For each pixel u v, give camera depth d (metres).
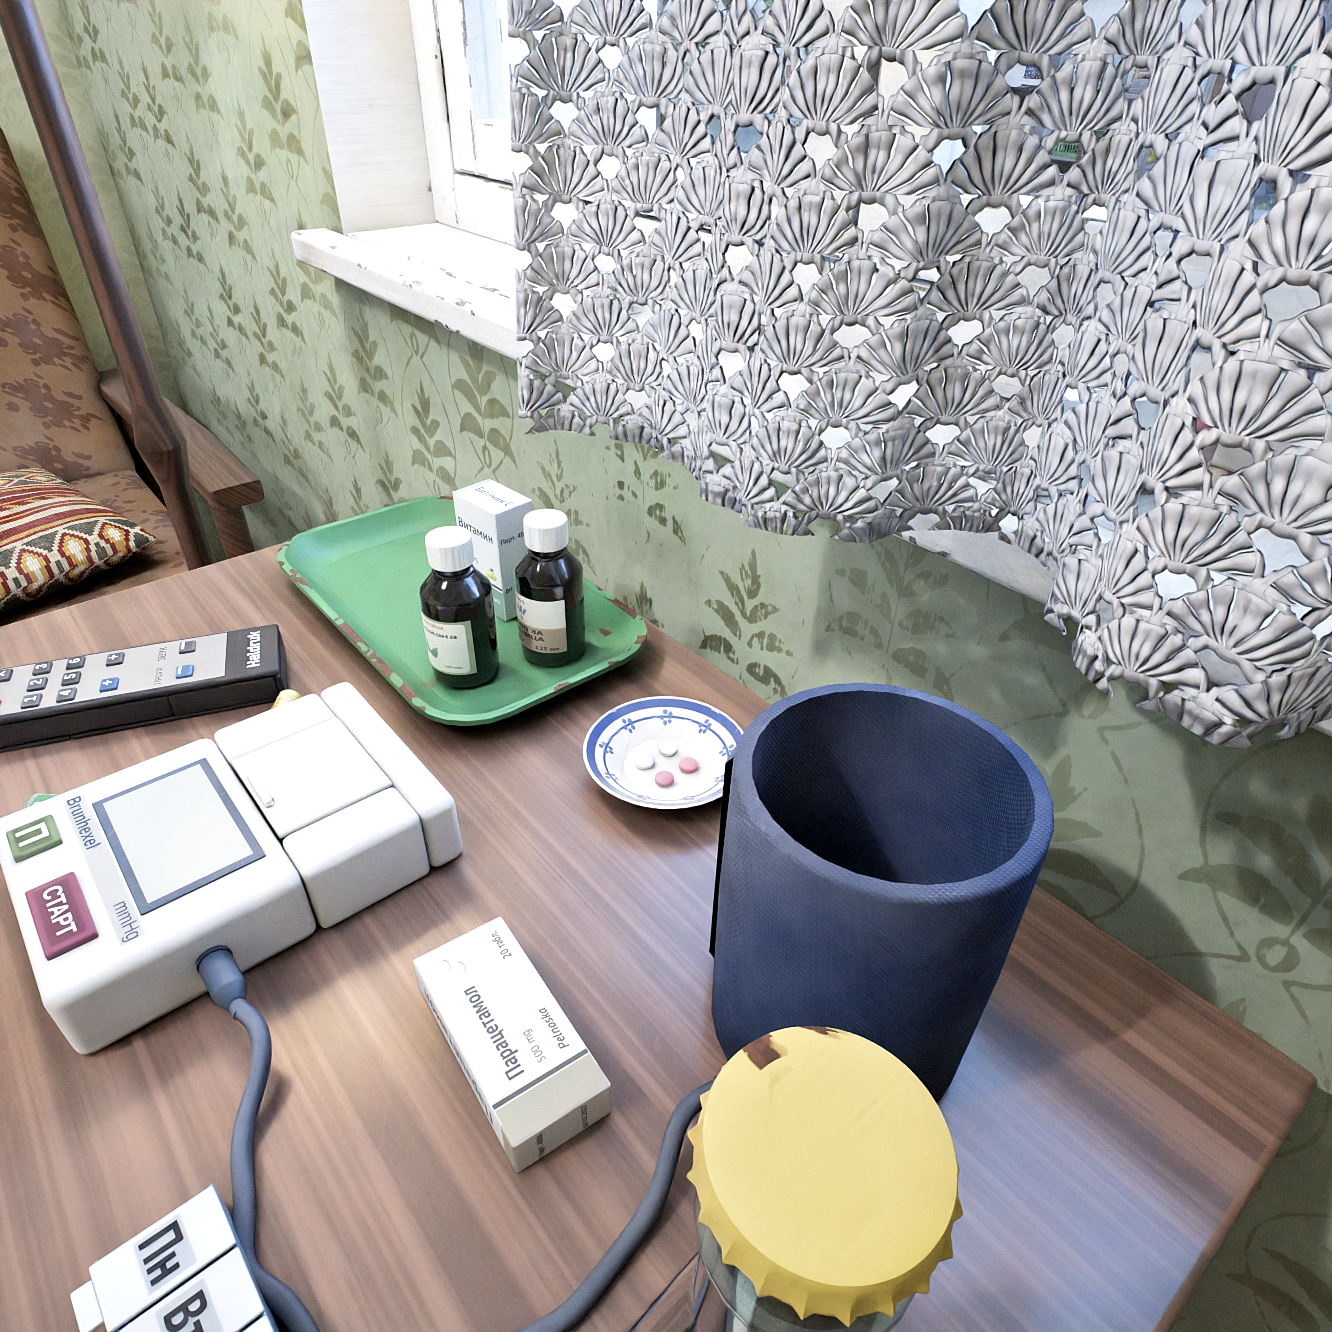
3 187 1.285
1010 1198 0.307
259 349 1.209
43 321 1.354
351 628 0.551
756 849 0.269
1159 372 0.209
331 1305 0.278
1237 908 0.401
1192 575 0.205
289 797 0.403
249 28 0.855
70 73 1.381
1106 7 6.679
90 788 0.406
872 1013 0.275
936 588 0.466
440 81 0.803
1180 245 0.199
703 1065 0.345
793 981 0.281
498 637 0.576
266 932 0.368
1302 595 0.191
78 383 1.403
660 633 0.588
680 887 0.415
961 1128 0.327
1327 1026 0.389
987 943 0.263
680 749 0.488
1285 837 0.372
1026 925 0.401
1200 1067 0.348
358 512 1.143
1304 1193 0.430
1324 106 0.158
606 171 0.687
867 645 0.521
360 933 0.391
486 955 0.360
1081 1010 0.367
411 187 0.885
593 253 0.329
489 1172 0.311
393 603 0.607
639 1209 0.295
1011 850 0.294
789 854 0.256
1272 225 0.170
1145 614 0.216
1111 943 0.394
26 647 0.562
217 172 1.075
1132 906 0.445
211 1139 0.319
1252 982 0.409
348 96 0.812
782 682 0.596
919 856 0.354
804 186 0.241
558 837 0.440
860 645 0.525
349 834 0.386
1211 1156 0.320
